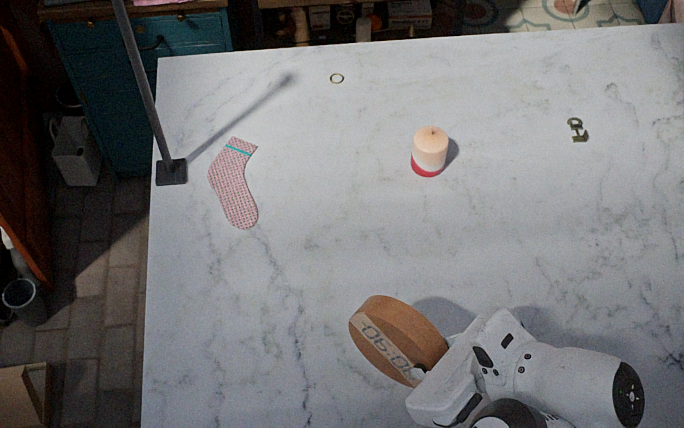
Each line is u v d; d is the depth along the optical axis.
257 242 1.397
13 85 2.336
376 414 1.212
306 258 1.379
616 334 1.298
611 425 0.769
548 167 1.509
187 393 1.227
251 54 1.682
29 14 2.336
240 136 1.544
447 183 1.482
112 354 2.179
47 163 2.579
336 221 1.427
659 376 1.254
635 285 1.355
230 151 1.517
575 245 1.403
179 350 1.271
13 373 1.919
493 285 1.352
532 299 1.336
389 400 1.226
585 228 1.425
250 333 1.291
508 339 0.878
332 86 1.628
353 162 1.509
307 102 1.600
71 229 2.426
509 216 1.439
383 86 1.630
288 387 1.236
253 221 1.420
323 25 2.389
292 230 1.413
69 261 2.356
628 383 0.782
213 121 1.566
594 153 1.531
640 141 1.552
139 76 1.241
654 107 1.608
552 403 0.815
